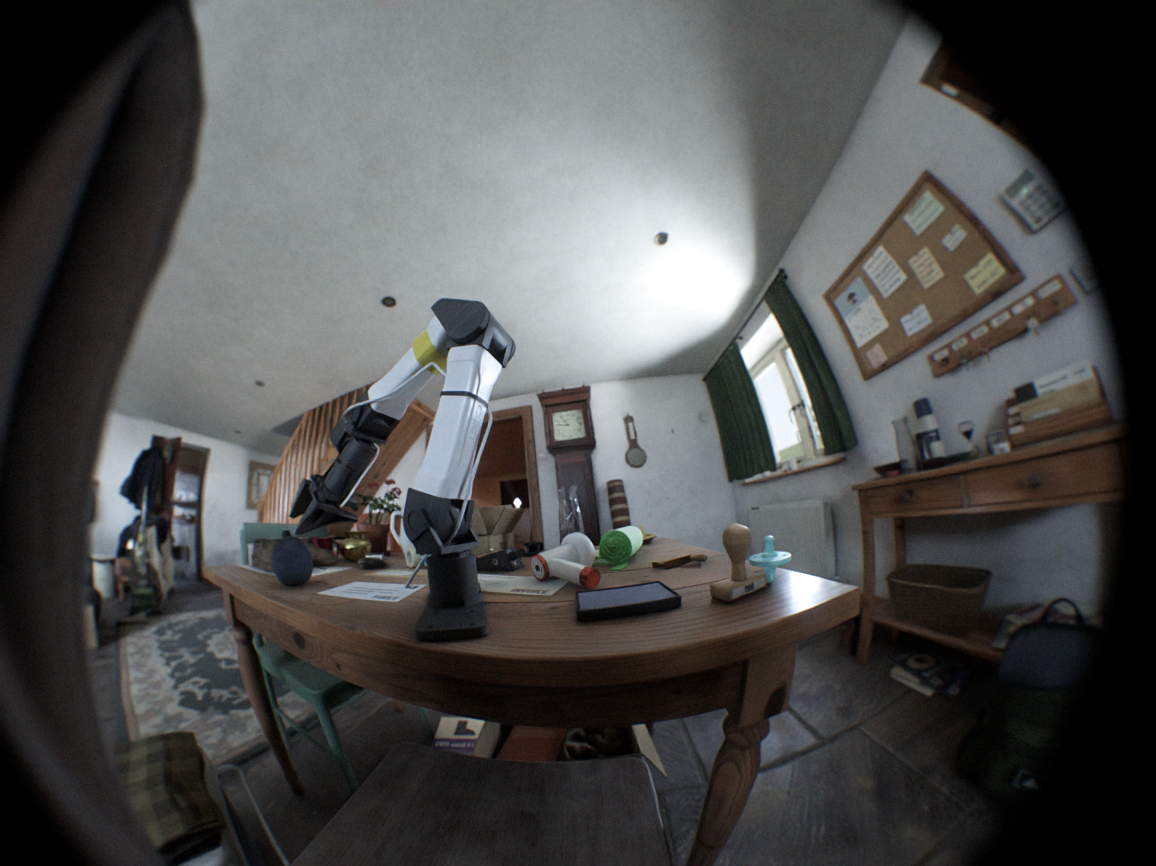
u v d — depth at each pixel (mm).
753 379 1949
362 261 956
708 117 321
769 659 155
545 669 164
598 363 2273
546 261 1176
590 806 169
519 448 4914
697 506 2236
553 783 216
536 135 508
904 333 339
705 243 951
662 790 360
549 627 225
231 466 2565
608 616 227
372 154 459
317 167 415
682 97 277
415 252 999
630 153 557
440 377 2267
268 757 316
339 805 268
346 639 204
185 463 3434
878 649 401
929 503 258
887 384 496
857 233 349
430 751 274
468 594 281
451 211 816
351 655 258
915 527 395
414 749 273
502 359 347
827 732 270
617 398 2578
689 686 179
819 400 911
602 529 2401
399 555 909
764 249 867
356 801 141
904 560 419
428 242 959
